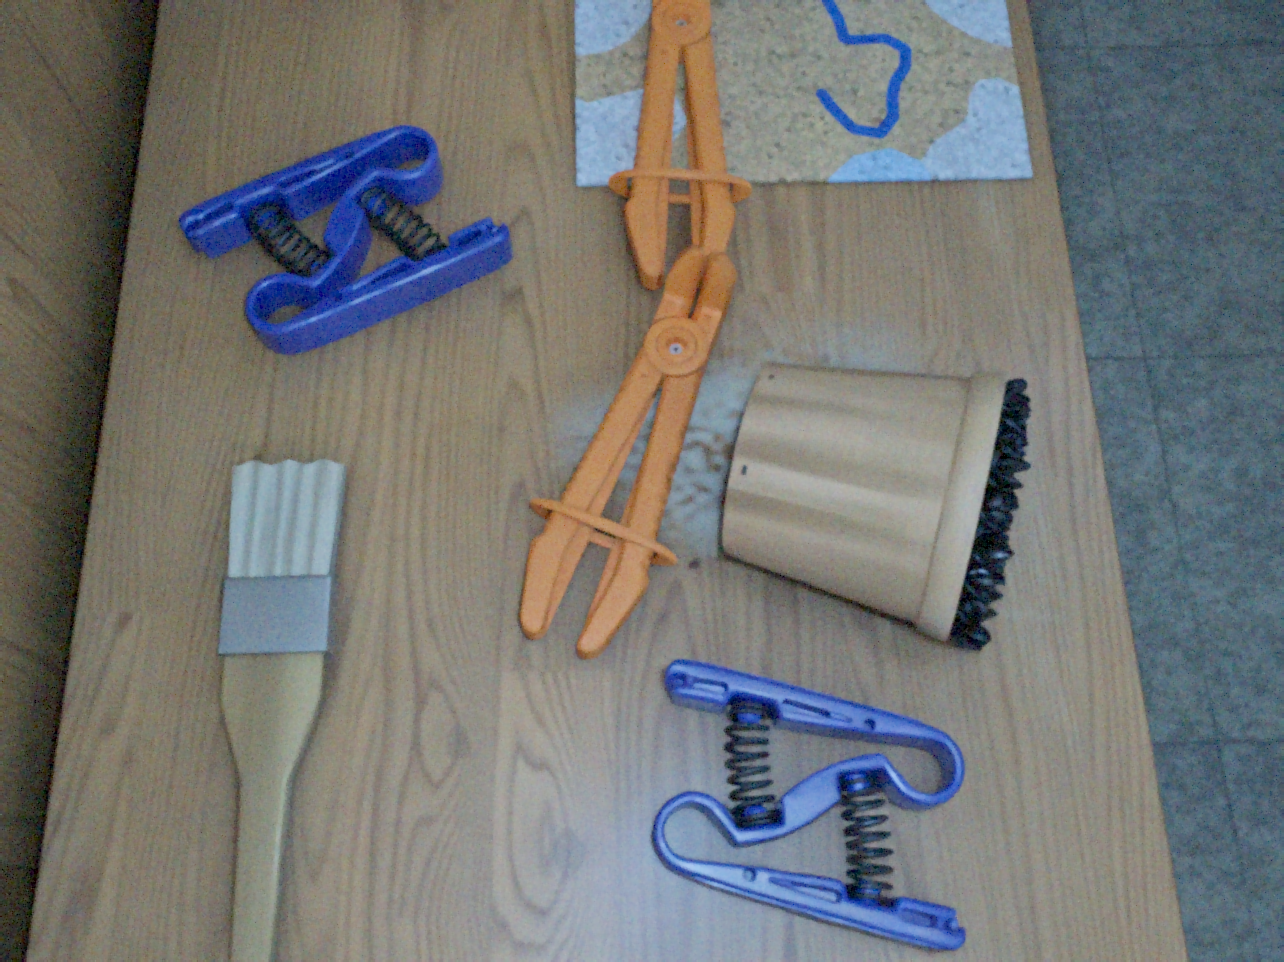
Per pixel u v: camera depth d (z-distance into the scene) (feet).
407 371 1.711
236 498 1.604
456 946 1.450
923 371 1.720
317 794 1.509
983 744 1.540
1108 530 1.641
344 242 1.698
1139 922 1.469
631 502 1.626
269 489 1.609
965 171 1.826
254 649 1.528
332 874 1.476
